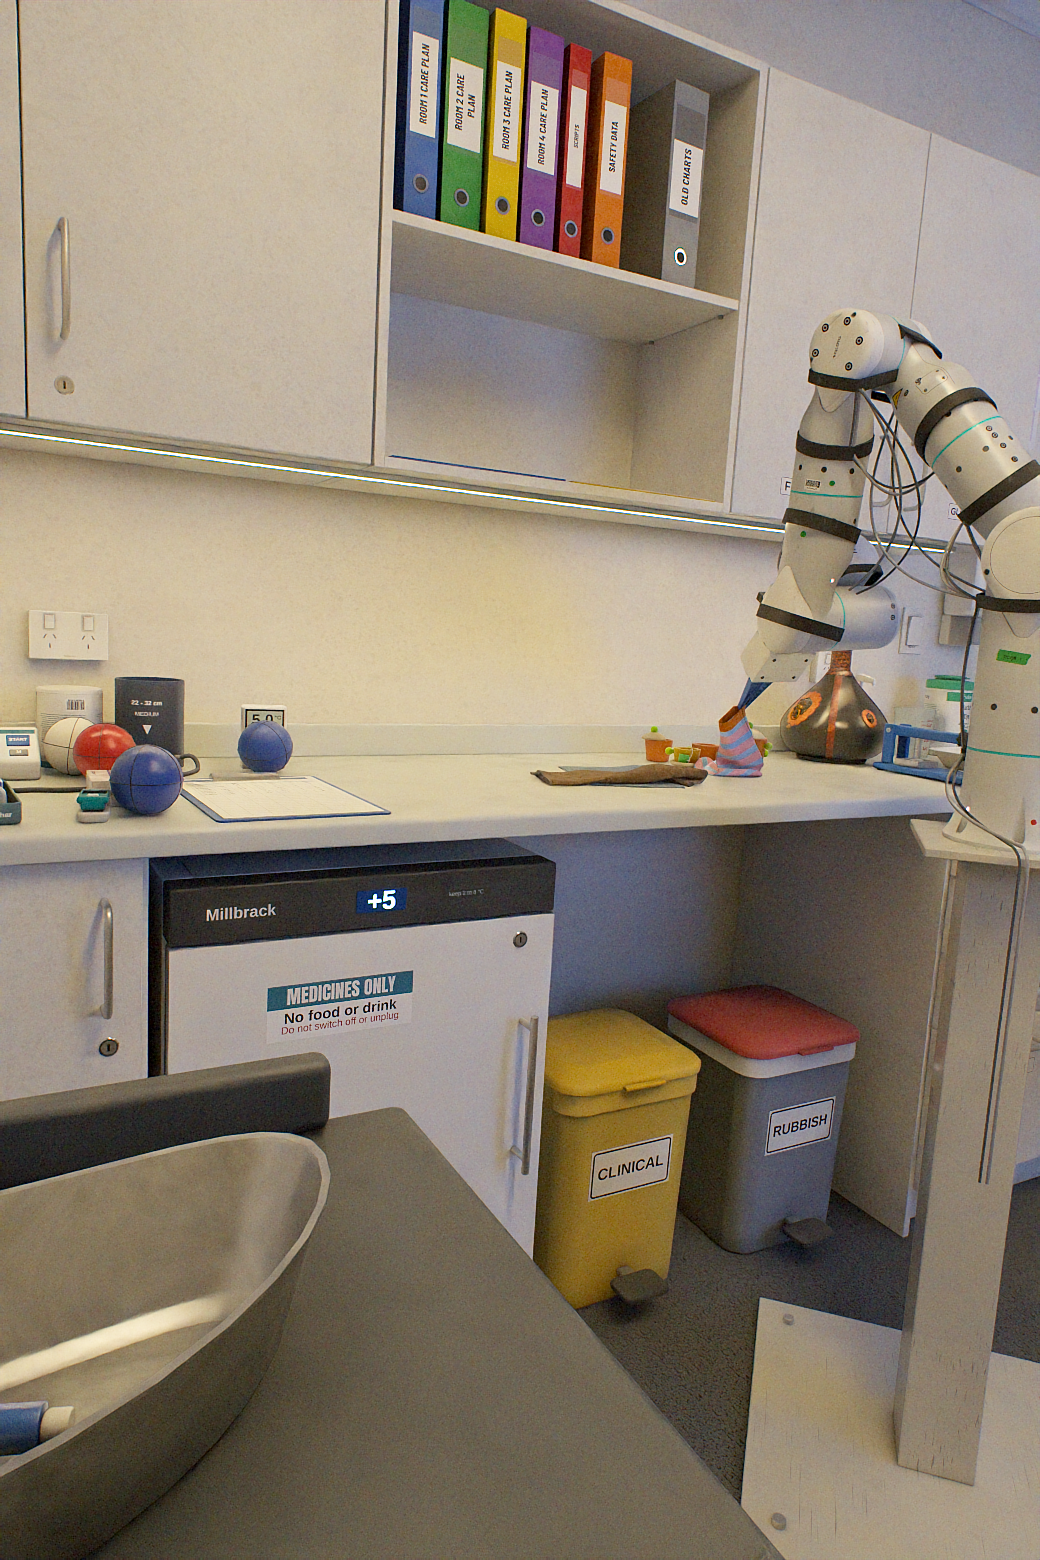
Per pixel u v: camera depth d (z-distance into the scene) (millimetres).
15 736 1448
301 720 1847
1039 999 2079
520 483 1629
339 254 1440
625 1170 1738
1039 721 1261
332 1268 301
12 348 1269
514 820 1396
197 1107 354
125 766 1209
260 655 1793
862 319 1356
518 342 1916
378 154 1444
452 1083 1446
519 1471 233
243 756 1587
